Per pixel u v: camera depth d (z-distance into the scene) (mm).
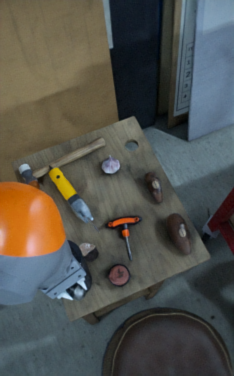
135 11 1535
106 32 1468
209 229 1829
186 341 1100
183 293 1837
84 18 1389
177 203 1208
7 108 1548
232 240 1662
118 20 1536
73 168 1257
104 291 1102
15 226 480
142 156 1273
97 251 1111
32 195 499
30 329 1775
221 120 2137
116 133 1308
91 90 1652
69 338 1760
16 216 482
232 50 1769
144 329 1116
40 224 495
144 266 1130
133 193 1221
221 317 1794
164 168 2099
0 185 508
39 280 518
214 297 1830
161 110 2198
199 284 1854
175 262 1134
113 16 1511
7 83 1462
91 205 1206
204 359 1082
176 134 2184
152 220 1186
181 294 1836
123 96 1907
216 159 2120
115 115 1824
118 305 1513
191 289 1845
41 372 1705
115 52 1661
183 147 2150
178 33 1661
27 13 1292
